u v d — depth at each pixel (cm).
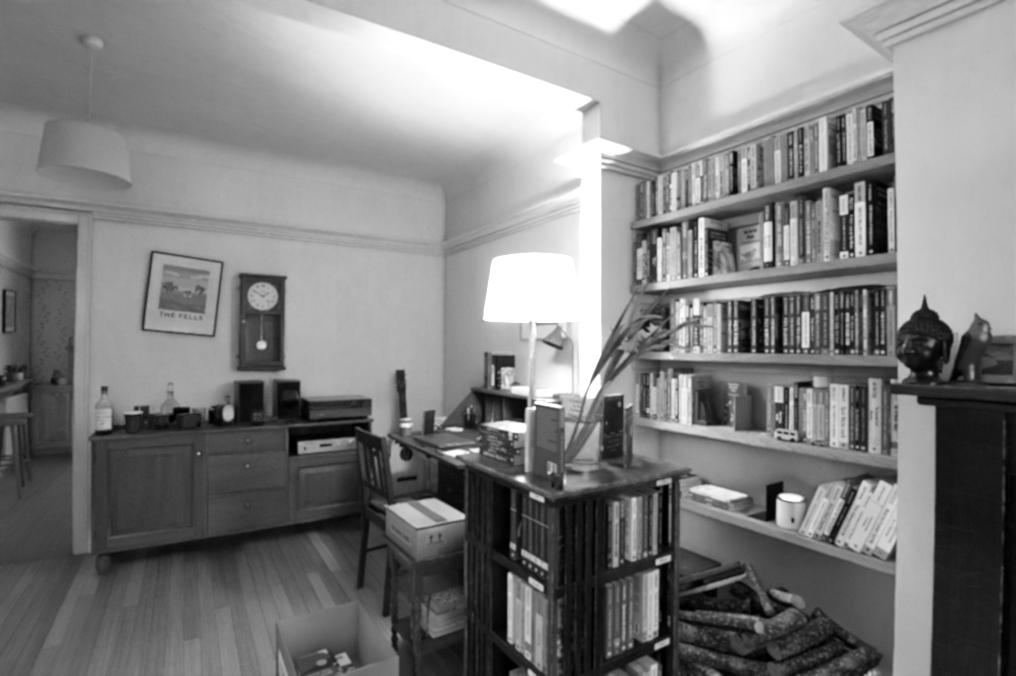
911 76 122.5
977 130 111.6
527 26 197.9
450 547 188.7
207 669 196.3
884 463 142.0
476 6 185.7
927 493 118.9
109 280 312.1
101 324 309.8
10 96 269.9
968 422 105.5
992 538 101.6
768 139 176.5
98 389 308.7
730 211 195.2
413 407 419.9
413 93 271.9
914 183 122.1
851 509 150.3
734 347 186.7
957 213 114.8
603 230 218.8
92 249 307.5
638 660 148.8
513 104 283.9
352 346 393.5
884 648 157.1
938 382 105.7
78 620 228.2
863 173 150.1
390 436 302.2
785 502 168.6
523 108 288.6
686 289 212.3
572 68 210.5
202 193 339.8
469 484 164.0
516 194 343.0
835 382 171.9
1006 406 95.3
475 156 362.9
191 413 305.8
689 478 208.8
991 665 100.8
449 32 180.1
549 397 275.1
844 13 169.8
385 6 167.4
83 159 206.1
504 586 152.2
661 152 237.8
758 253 186.6
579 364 285.7
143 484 283.6
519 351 337.2
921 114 120.8
